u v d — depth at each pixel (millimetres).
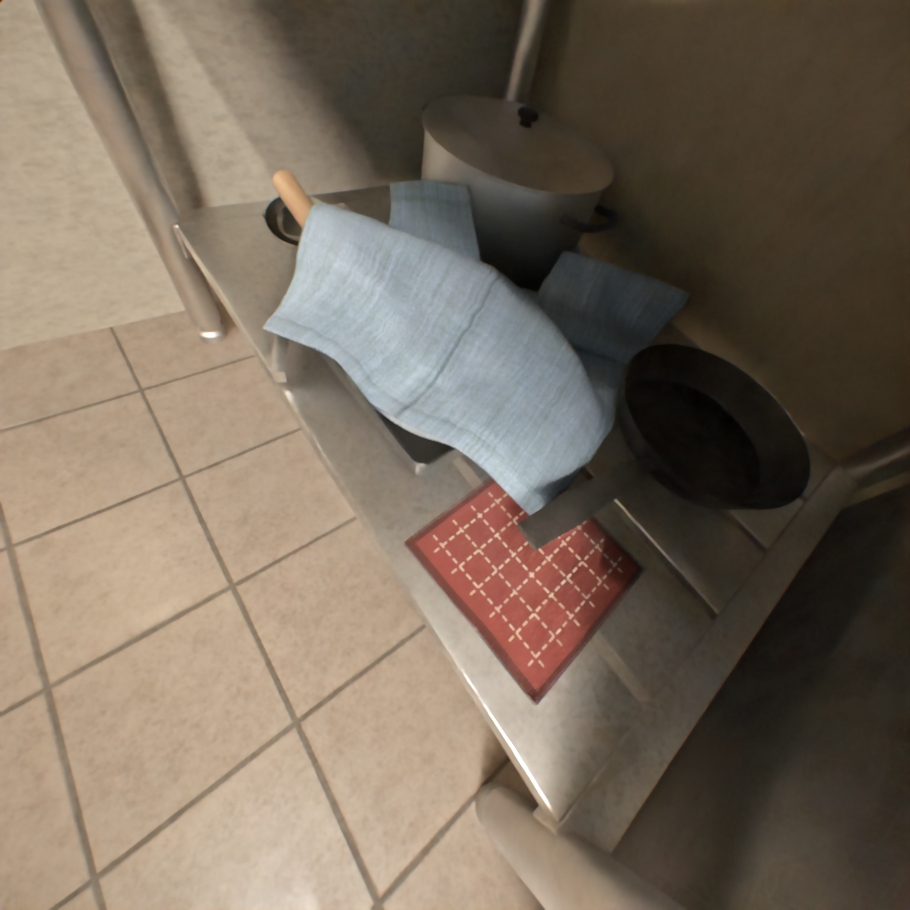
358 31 469
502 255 437
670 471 340
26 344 504
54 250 453
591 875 182
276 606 406
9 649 347
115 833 304
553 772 238
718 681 289
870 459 421
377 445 334
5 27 330
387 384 362
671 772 301
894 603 294
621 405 388
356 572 440
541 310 383
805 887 181
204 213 450
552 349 375
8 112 366
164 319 569
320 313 354
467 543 295
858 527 429
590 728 255
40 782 311
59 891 285
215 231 436
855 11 350
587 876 184
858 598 326
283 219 445
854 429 472
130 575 393
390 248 368
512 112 439
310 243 360
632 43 483
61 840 298
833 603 343
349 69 490
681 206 513
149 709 344
